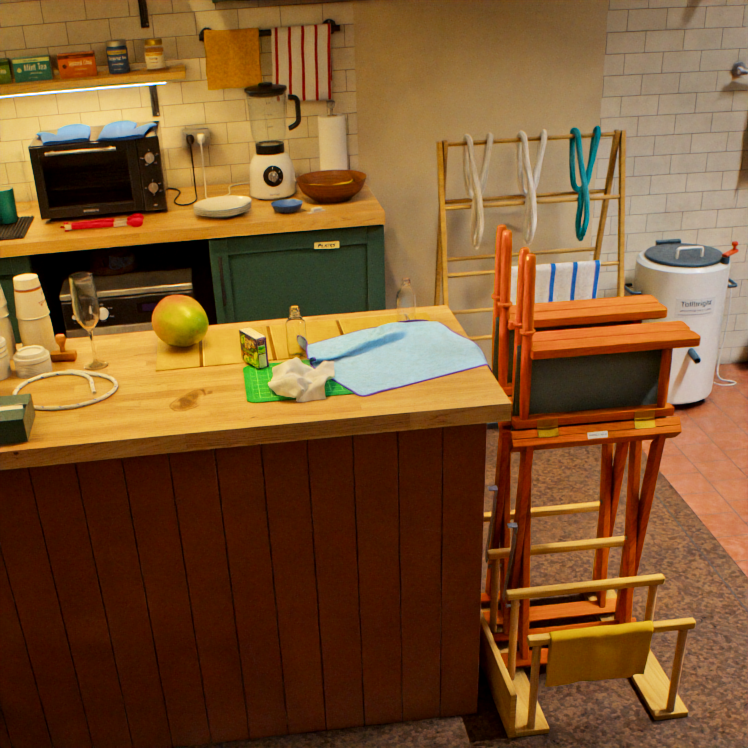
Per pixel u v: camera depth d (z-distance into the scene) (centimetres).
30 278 246.5
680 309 405.6
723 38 393.6
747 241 440.1
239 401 226.7
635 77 398.4
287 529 243.0
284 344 253.2
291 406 223.1
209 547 243.2
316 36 370.6
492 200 396.1
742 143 416.8
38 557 239.4
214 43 368.1
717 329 415.9
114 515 235.7
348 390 228.0
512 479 388.6
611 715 277.5
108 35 370.1
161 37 372.5
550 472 391.8
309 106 391.6
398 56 385.2
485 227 424.8
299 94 380.6
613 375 252.7
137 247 410.2
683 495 372.6
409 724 278.6
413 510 244.0
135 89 381.2
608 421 258.6
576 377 252.0
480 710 281.8
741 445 403.0
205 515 238.5
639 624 257.9
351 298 373.0
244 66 373.1
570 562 340.0
